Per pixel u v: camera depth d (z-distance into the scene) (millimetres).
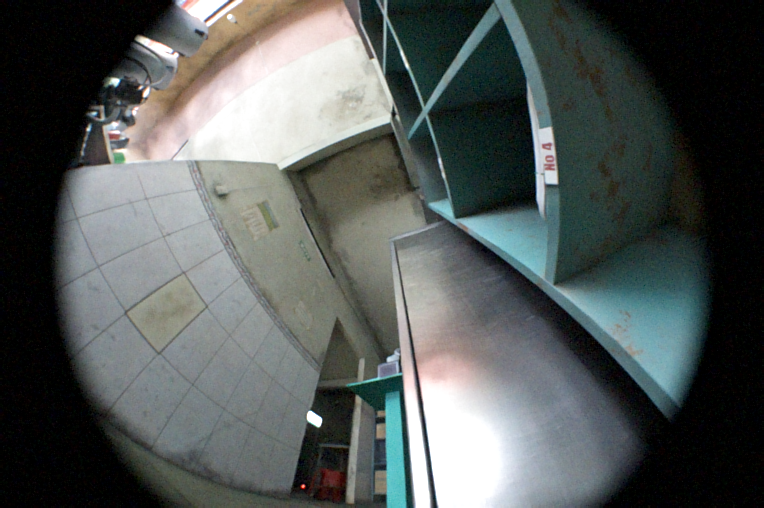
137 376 347
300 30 1607
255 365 1058
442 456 119
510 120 343
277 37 1617
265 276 1484
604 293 117
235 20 997
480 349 212
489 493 76
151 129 1873
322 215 3006
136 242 495
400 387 1058
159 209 639
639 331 70
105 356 243
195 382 611
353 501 1103
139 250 508
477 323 251
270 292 1488
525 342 190
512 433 113
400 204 2942
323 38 1721
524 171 397
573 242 138
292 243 2071
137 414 269
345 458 4506
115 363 275
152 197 594
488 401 151
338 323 2713
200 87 1792
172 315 625
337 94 2180
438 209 608
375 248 3267
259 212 1598
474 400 159
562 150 103
